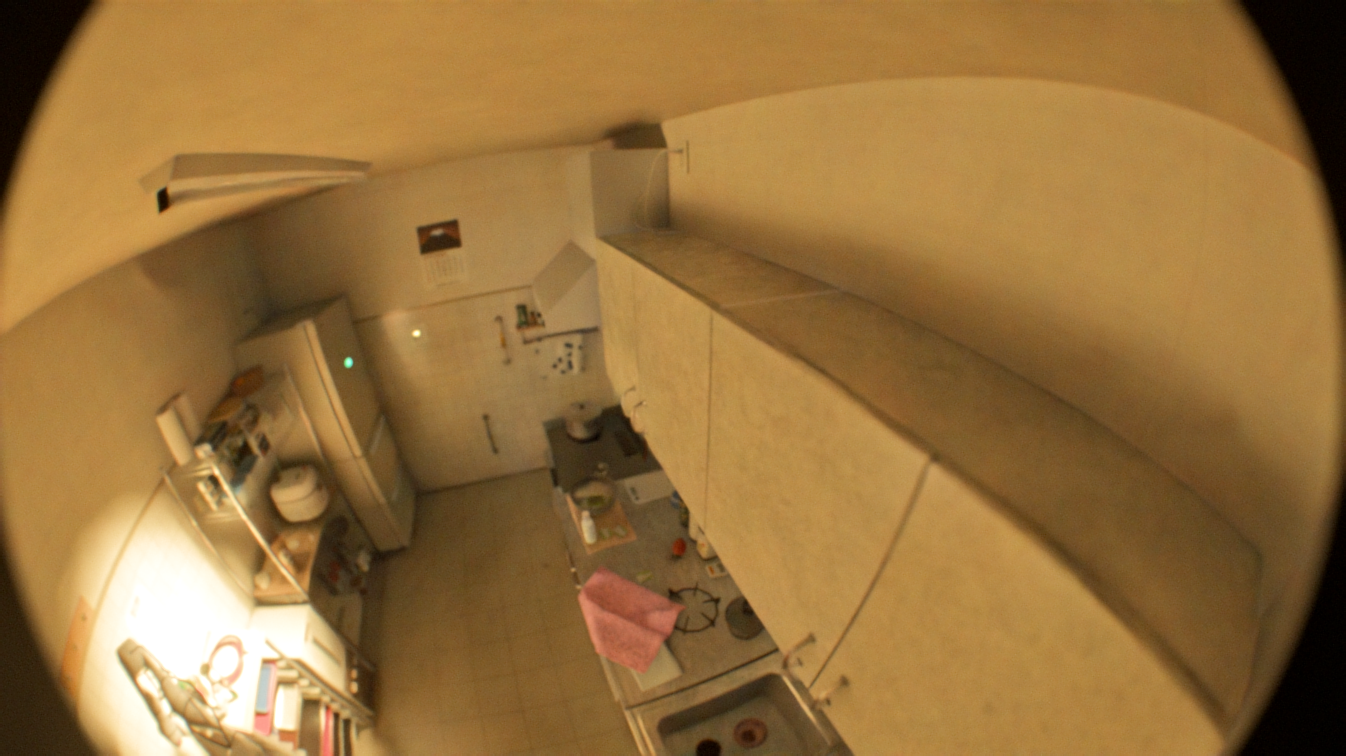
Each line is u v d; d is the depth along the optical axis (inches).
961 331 22.24
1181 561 5.72
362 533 89.31
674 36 17.06
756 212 40.83
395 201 83.46
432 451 115.00
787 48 18.16
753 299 29.41
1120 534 8.05
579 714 63.21
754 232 42.07
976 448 13.48
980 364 19.74
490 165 89.19
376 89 17.00
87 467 14.48
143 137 5.45
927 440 14.24
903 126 21.89
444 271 95.91
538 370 117.73
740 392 26.42
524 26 13.64
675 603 53.42
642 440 103.03
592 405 93.03
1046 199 14.58
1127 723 3.71
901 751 14.28
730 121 40.57
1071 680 6.61
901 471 14.69
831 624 20.38
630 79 27.00
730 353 26.67
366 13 8.08
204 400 48.18
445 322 101.56
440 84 20.09
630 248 47.59
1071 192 13.02
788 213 36.13
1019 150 15.07
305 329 66.09
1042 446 12.98
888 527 15.67
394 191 82.30
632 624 50.45
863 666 17.71
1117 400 12.73
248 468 47.42
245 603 44.48
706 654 46.60
